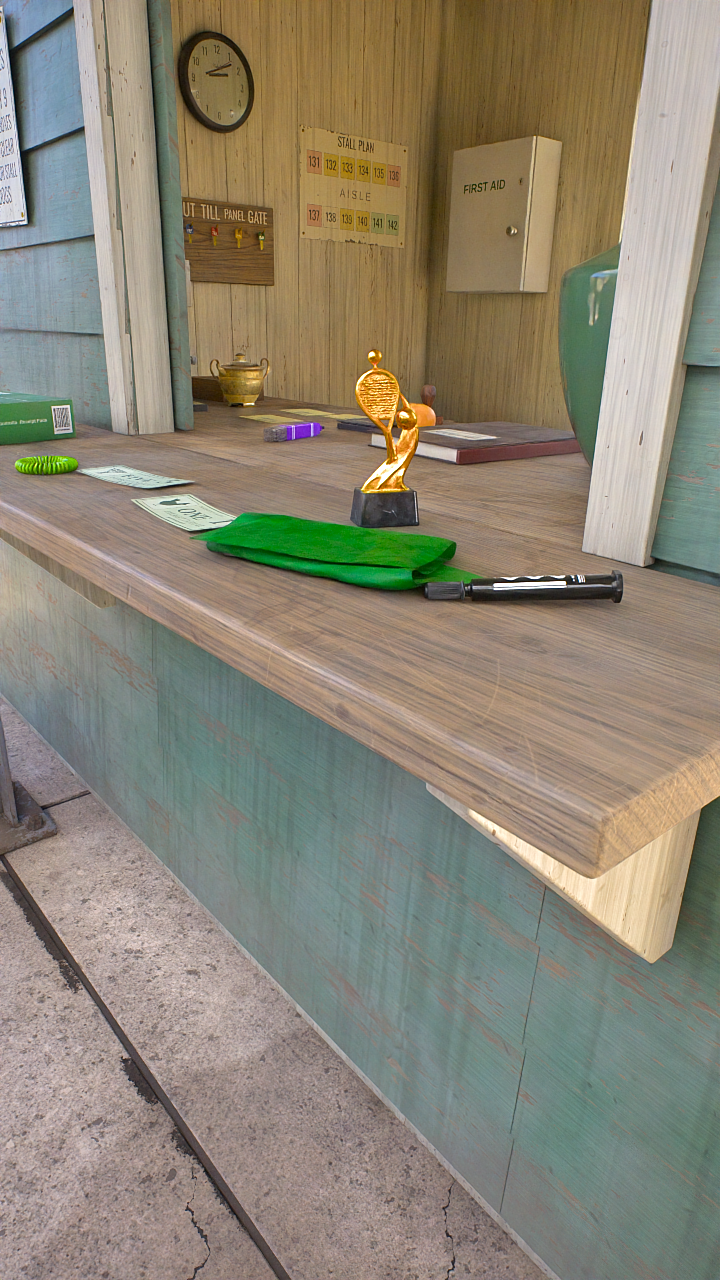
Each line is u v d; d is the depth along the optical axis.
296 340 2.934
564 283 0.935
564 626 0.518
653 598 0.576
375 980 1.138
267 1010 1.379
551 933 0.841
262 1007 1.384
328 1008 1.268
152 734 1.568
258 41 2.521
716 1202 0.751
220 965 1.473
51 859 1.751
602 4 2.467
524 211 2.671
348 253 2.965
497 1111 0.983
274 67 2.578
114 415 1.349
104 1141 1.152
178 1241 1.029
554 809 0.335
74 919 1.578
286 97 2.634
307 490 0.923
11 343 1.699
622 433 0.636
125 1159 1.128
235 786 1.342
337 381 3.107
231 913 1.476
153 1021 1.352
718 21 0.518
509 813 0.356
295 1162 1.130
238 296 2.737
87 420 1.488
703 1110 0.746
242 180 2.623
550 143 2.639
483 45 2.816
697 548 0.620
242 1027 1.344
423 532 0.746
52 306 1.475
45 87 1.302
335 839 1.140
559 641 0.493
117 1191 1.087
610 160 2.559
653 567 0.662
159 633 1.447
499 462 1.145
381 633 0.499
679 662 0.465
